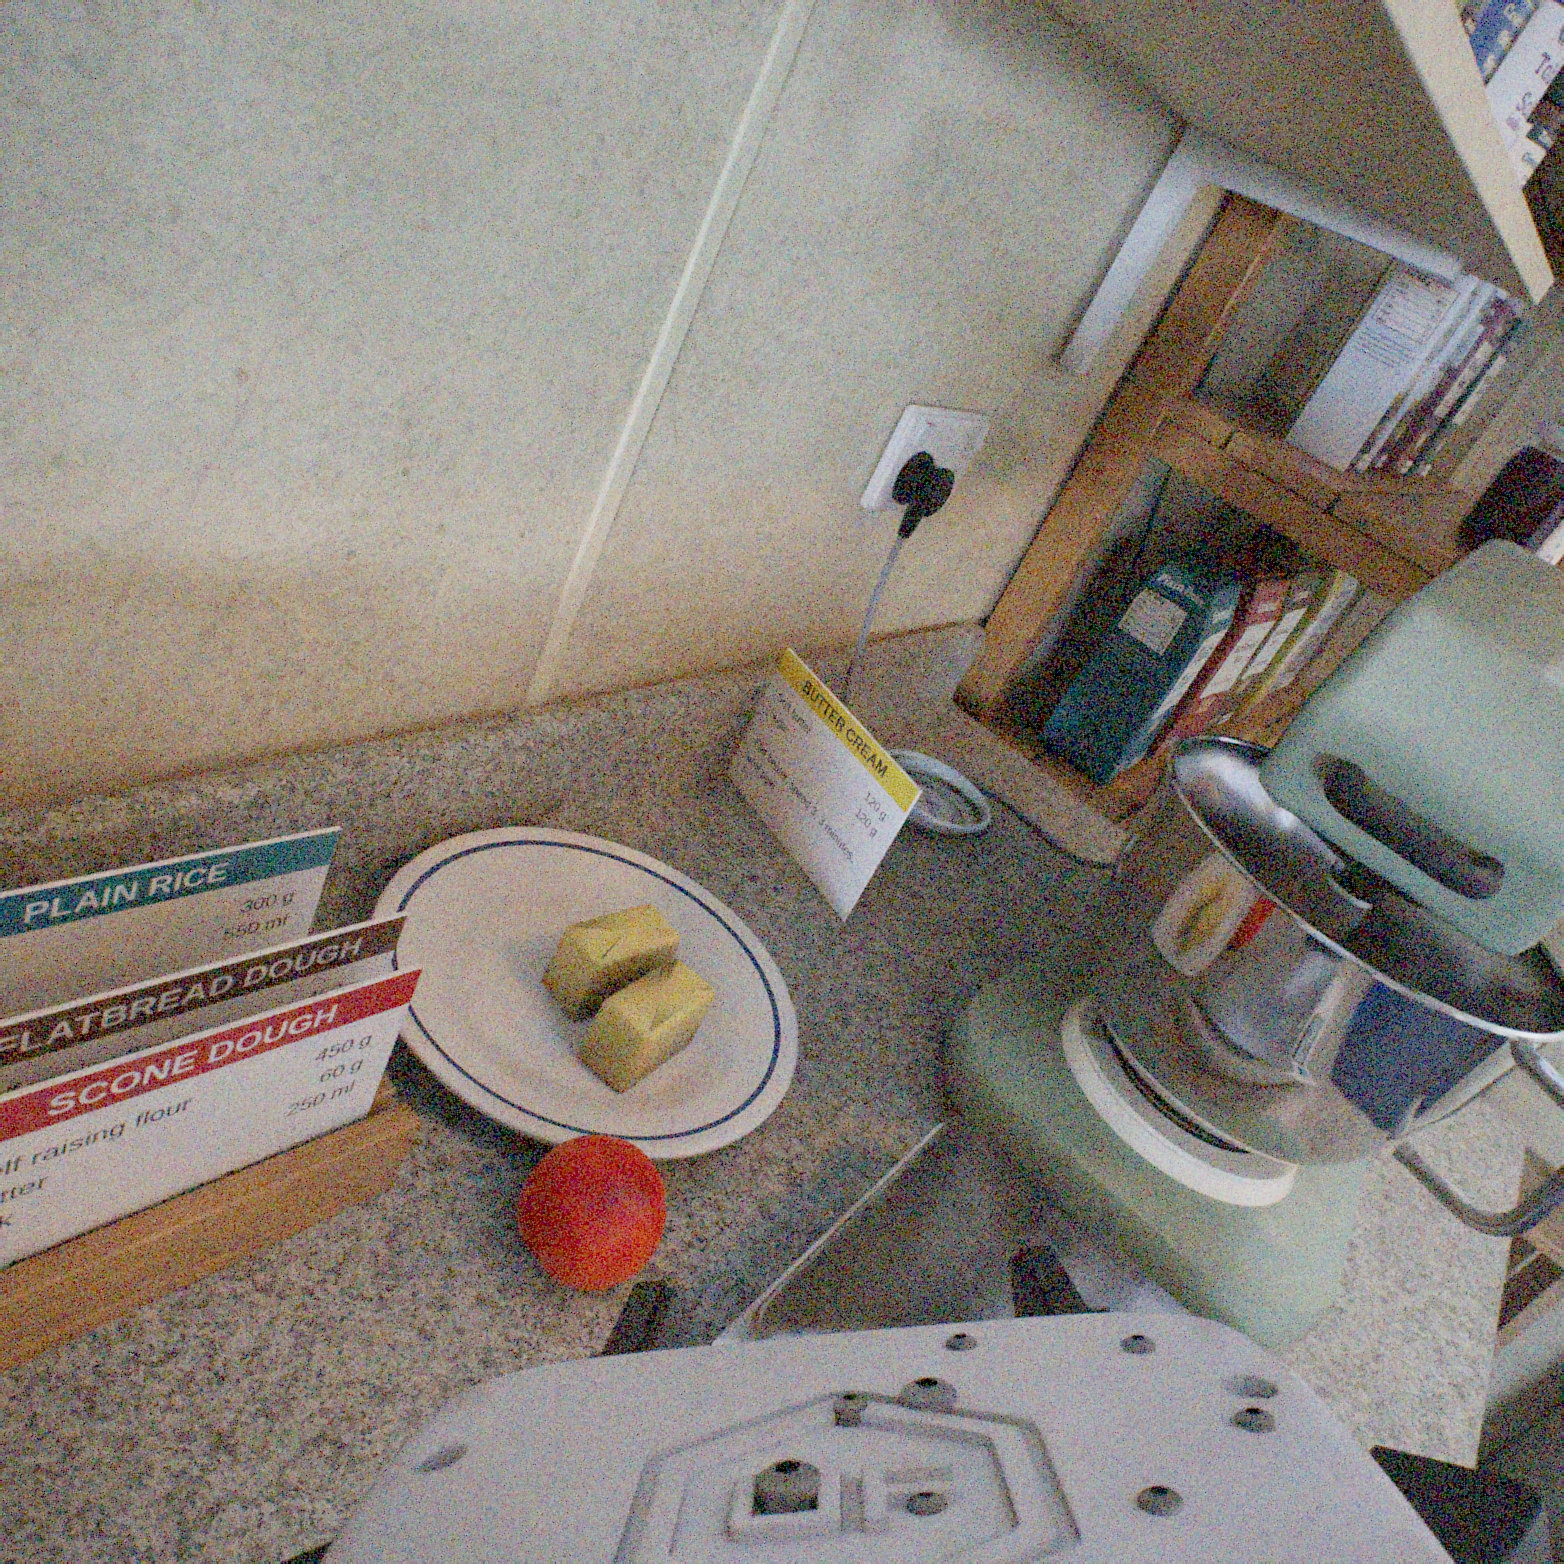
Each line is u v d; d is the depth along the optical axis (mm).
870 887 799
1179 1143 619
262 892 441
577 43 432
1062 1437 112
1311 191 775
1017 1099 615
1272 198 788
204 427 415
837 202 595
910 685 1019
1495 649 509
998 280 761
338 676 538
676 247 531
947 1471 108
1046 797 1038
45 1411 361
